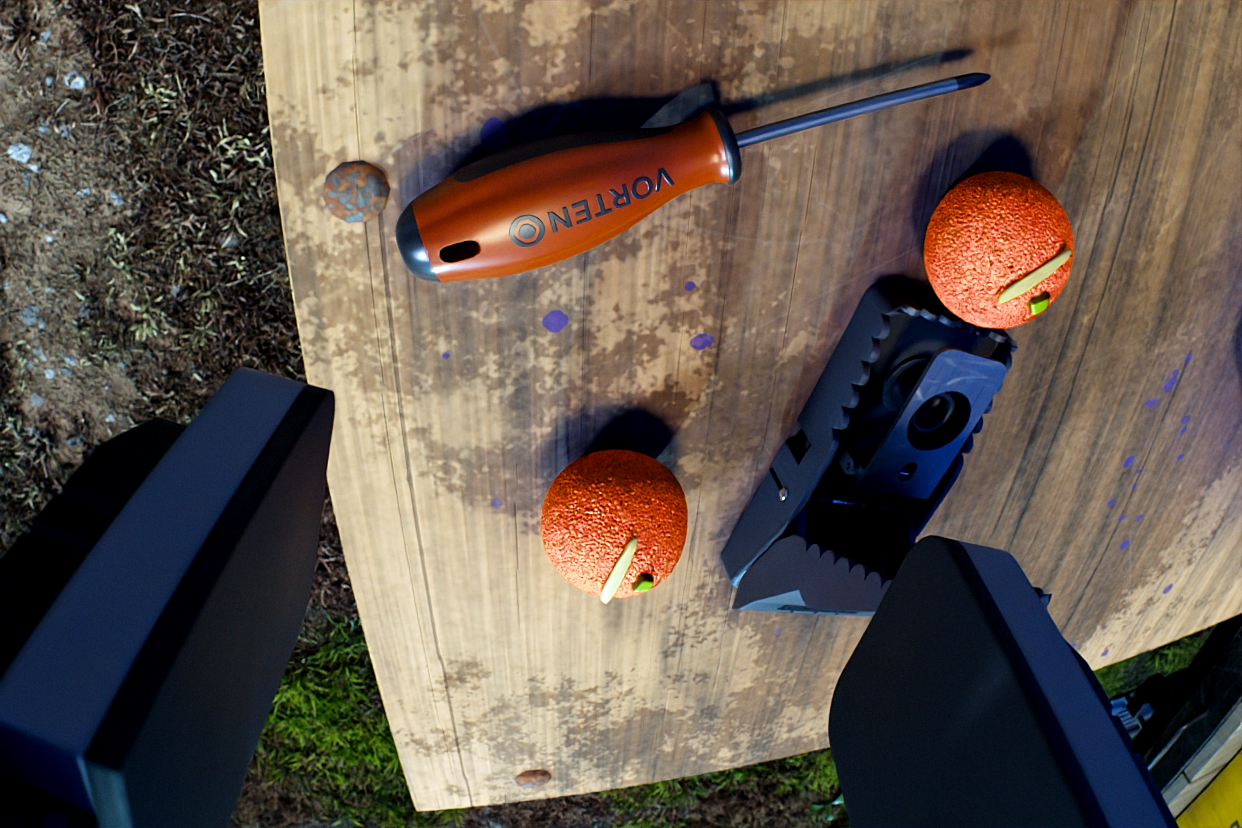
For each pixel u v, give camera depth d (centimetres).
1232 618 68.0
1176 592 40.0
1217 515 36.5
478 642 29.4
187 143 71.2
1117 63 21.0
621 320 23.0
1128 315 26.9
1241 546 39.4
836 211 22.3
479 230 18.0
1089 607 37.8
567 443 25.0
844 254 23.2
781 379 25.3
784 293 23.5
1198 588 40.6
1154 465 32.4
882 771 6.1
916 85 20.6
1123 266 25.5
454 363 22.8
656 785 148.9
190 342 82.4
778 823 172.5
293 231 19.7
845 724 7.0
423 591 27.4
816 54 19.7
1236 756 67.1
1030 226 19.6
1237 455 33.9
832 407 24.7
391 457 24.1
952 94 20.9
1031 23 20.0
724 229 22.0
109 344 80.1
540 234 18.2
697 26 18.8
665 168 18.5
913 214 22.8
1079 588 36.4
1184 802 72.3
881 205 22.5
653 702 33.6
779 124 19.2
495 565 27.3
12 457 85.1
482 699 31.4
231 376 5.5
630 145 18.3
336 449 23.6
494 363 23.0
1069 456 30.5
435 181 19.8
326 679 115.2
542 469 25.4
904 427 23.8
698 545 28.6
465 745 33.1
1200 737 67.0
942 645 5.9
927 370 22.8
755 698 35.1
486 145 19.5
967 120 21.4
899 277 24.0
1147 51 20.9
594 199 18.2
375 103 18.3
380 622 27.9
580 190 18.0
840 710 7.2
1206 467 33.7
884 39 19.7
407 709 31.0
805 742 38.5
